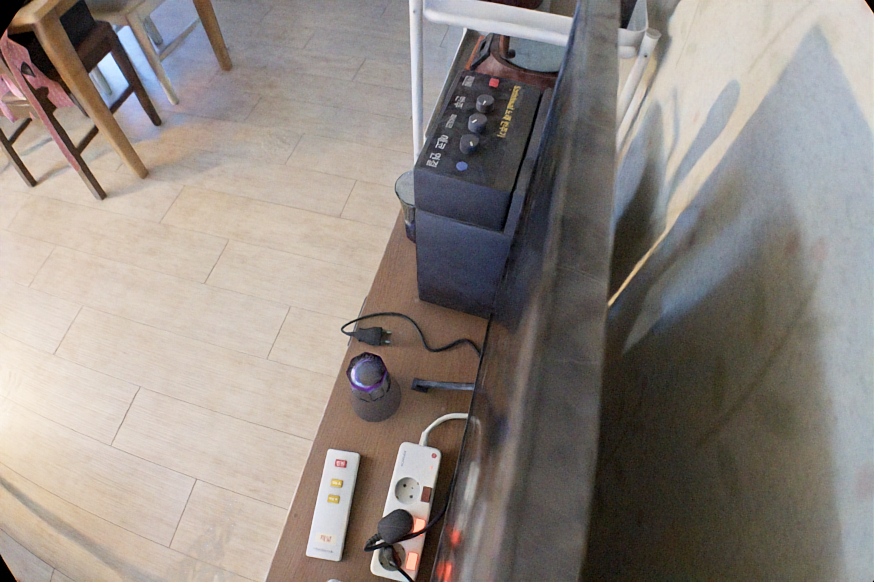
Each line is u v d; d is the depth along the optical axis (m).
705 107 0.466
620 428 0.520
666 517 0.358
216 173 1.587
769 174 0.319
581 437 0.132
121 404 1.170
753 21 0.376
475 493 0.262
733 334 0.328
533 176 0.438
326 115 1.751
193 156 1.627
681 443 0.368
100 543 0.994
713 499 0.299
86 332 1.268
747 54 0.382
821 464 0.208
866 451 0.180
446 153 0.548
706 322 0.376
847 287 0.219
